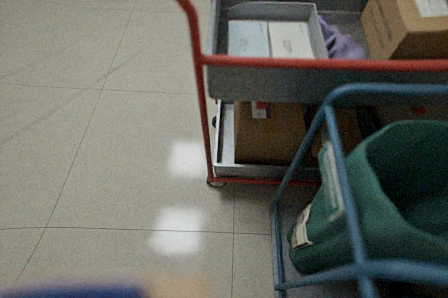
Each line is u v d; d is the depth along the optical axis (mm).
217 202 1193
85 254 1069
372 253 570
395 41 640
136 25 1859
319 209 683
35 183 1224
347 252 629
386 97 631
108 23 1861
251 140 917
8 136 1353
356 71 561
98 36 1785
